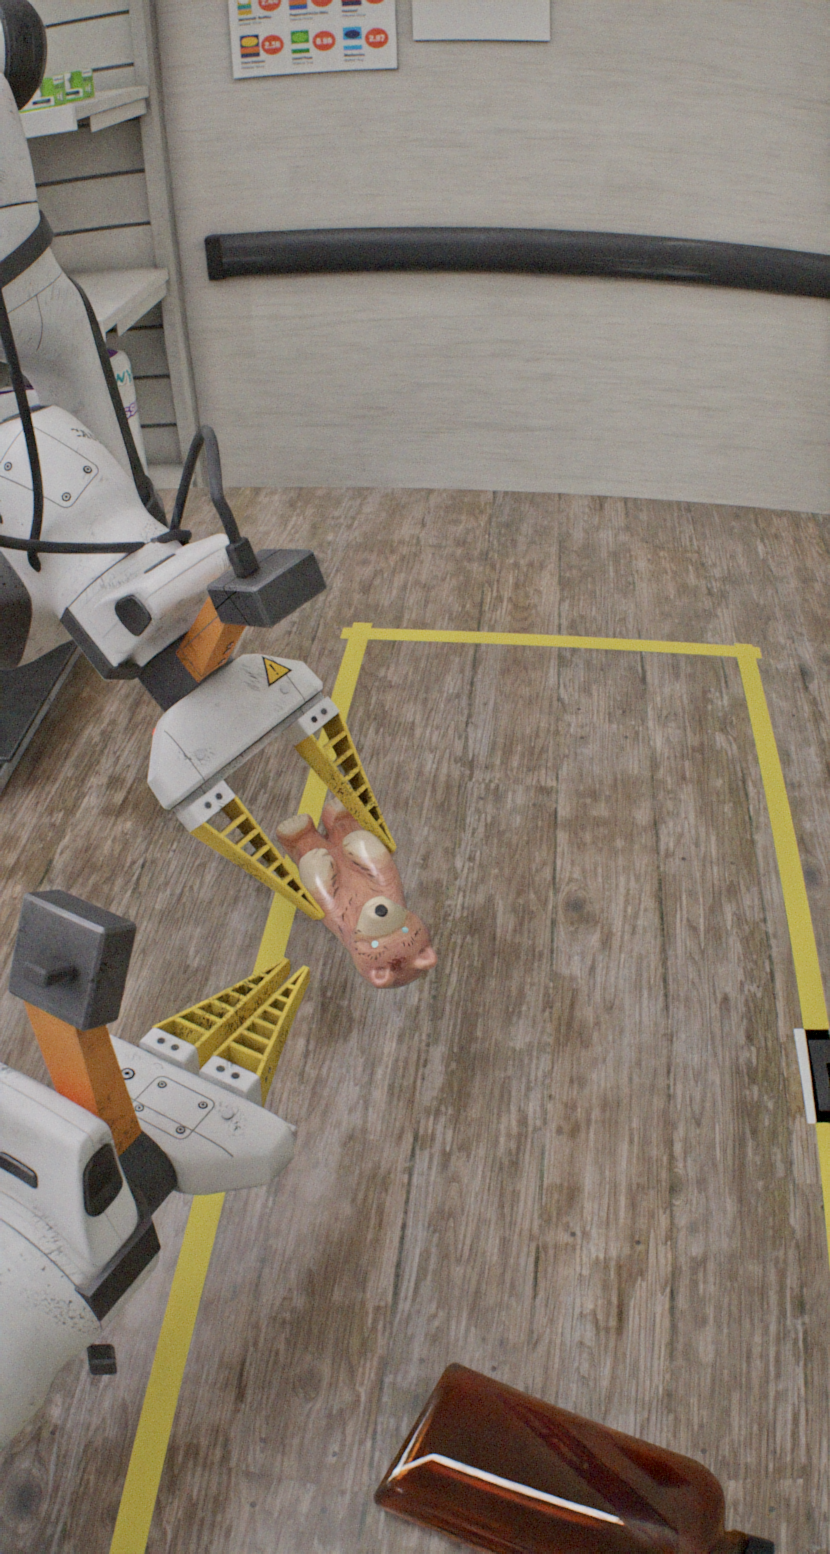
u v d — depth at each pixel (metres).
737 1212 0.626
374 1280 0.605
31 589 0.618
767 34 1.290
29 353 0.610
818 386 1.711
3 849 0.887
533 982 0.772
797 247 1.541
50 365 0.635
